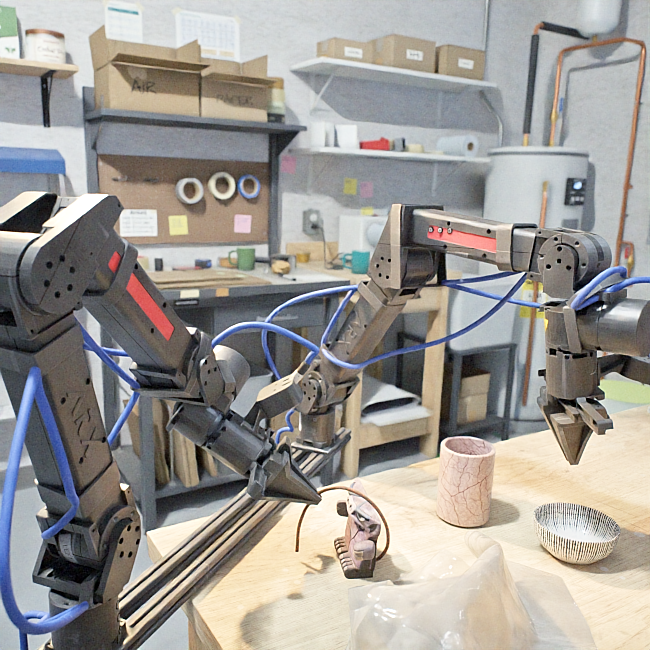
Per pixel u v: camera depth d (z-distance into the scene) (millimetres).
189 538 808
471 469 871
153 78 2345
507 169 3283
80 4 2425
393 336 3554
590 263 704
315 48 2965
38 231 542
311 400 1051
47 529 581
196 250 2857
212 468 2519
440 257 936
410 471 1067
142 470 2286
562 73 3607
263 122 2582
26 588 2023
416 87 3295
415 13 3212
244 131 2802
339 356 1009
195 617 714
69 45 2433
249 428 750
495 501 973
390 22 3147
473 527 896
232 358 789
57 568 611
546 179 3205
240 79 2457
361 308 961
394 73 2914
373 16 3091
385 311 936
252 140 2893
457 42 3384
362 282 950
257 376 2728
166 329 642
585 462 1124
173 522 2441
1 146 2336
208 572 759
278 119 2704
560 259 728
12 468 430
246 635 668
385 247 891
